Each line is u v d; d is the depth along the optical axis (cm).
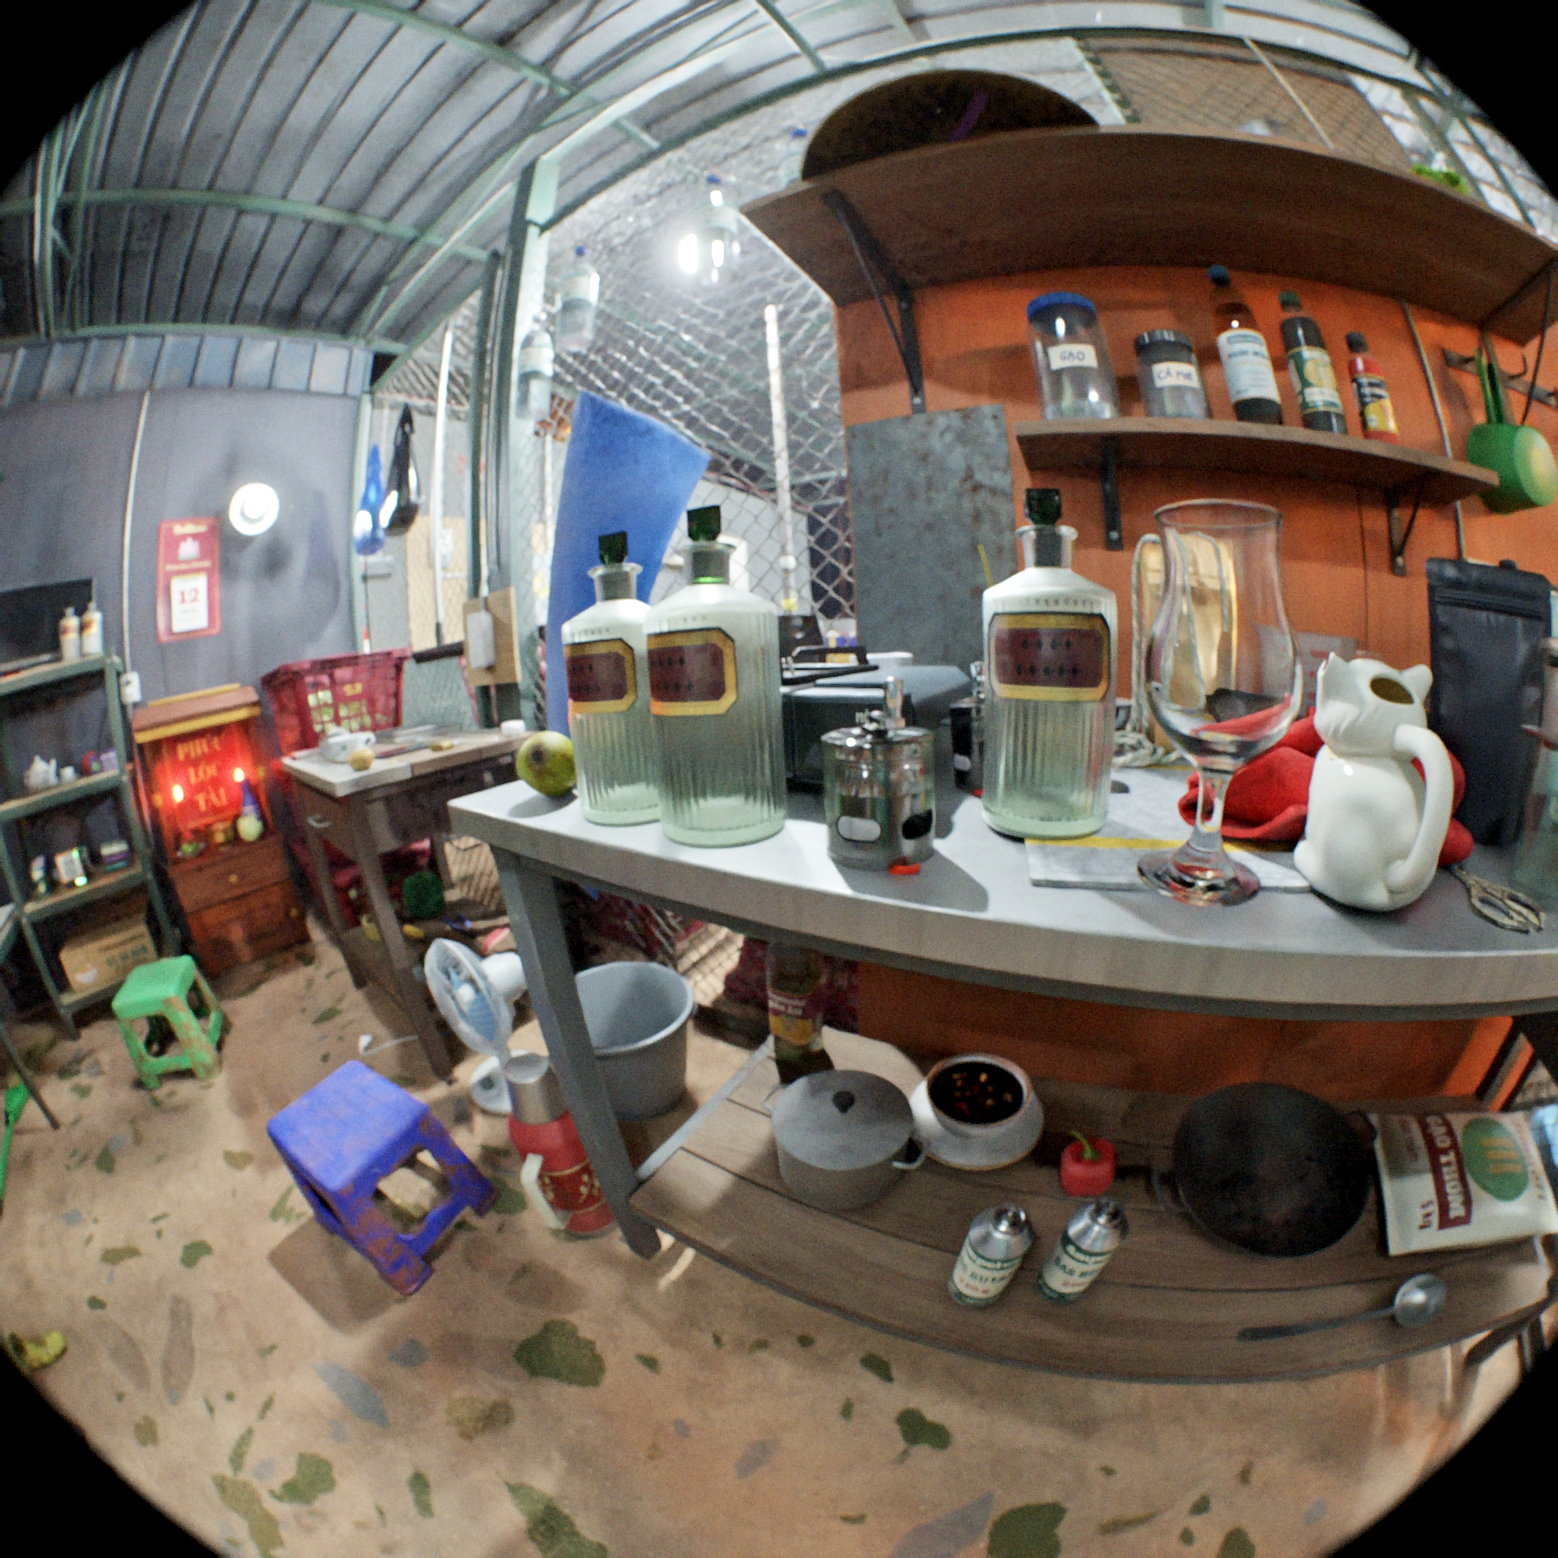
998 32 31.2
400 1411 25.5
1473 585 16.2
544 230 102.7
